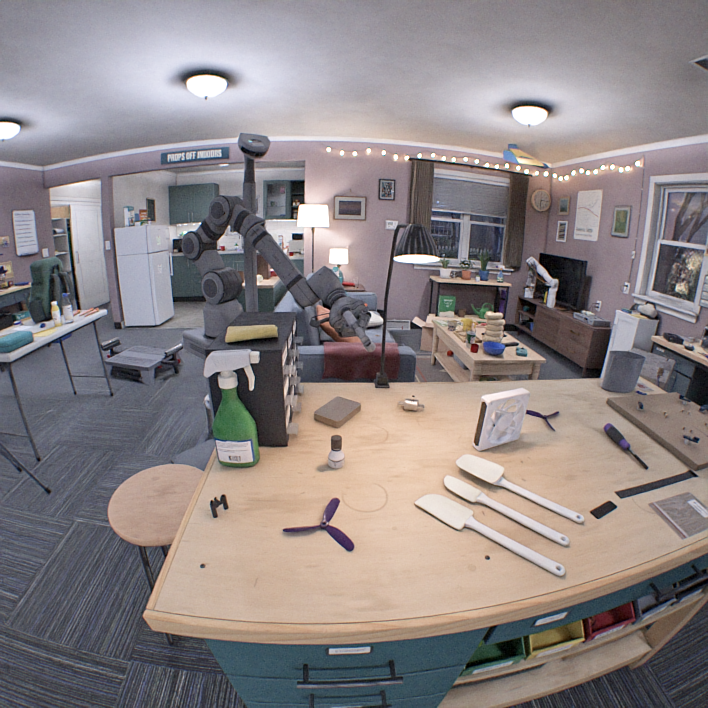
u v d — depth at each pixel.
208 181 5.812
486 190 4.116
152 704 0.677
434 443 0.713
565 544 0.434
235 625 0.328
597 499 0.523
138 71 1.655
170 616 0.324
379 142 3.818
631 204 2.743
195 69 1.783
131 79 1.743
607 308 3.249
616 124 2.141
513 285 4.566
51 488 1.472
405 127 3.267
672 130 1.886
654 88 1.410
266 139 1.174
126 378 2.879
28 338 1.538
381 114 2.893
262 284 2.350
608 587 0.367
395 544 0.464
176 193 5.546
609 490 0.541
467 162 3.958
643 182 2.536
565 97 1.921
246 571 0.405
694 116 1.542
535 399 0.907
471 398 0.912
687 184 2.100
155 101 2.212
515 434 0.709
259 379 0.630
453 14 1.222
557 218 4.046
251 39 1.497
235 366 0.556
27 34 0.948
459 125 3.017
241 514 0.504
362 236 4.223
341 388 0.953
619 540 0.428
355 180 3.974
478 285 4.119
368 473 0.619
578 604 0.404
